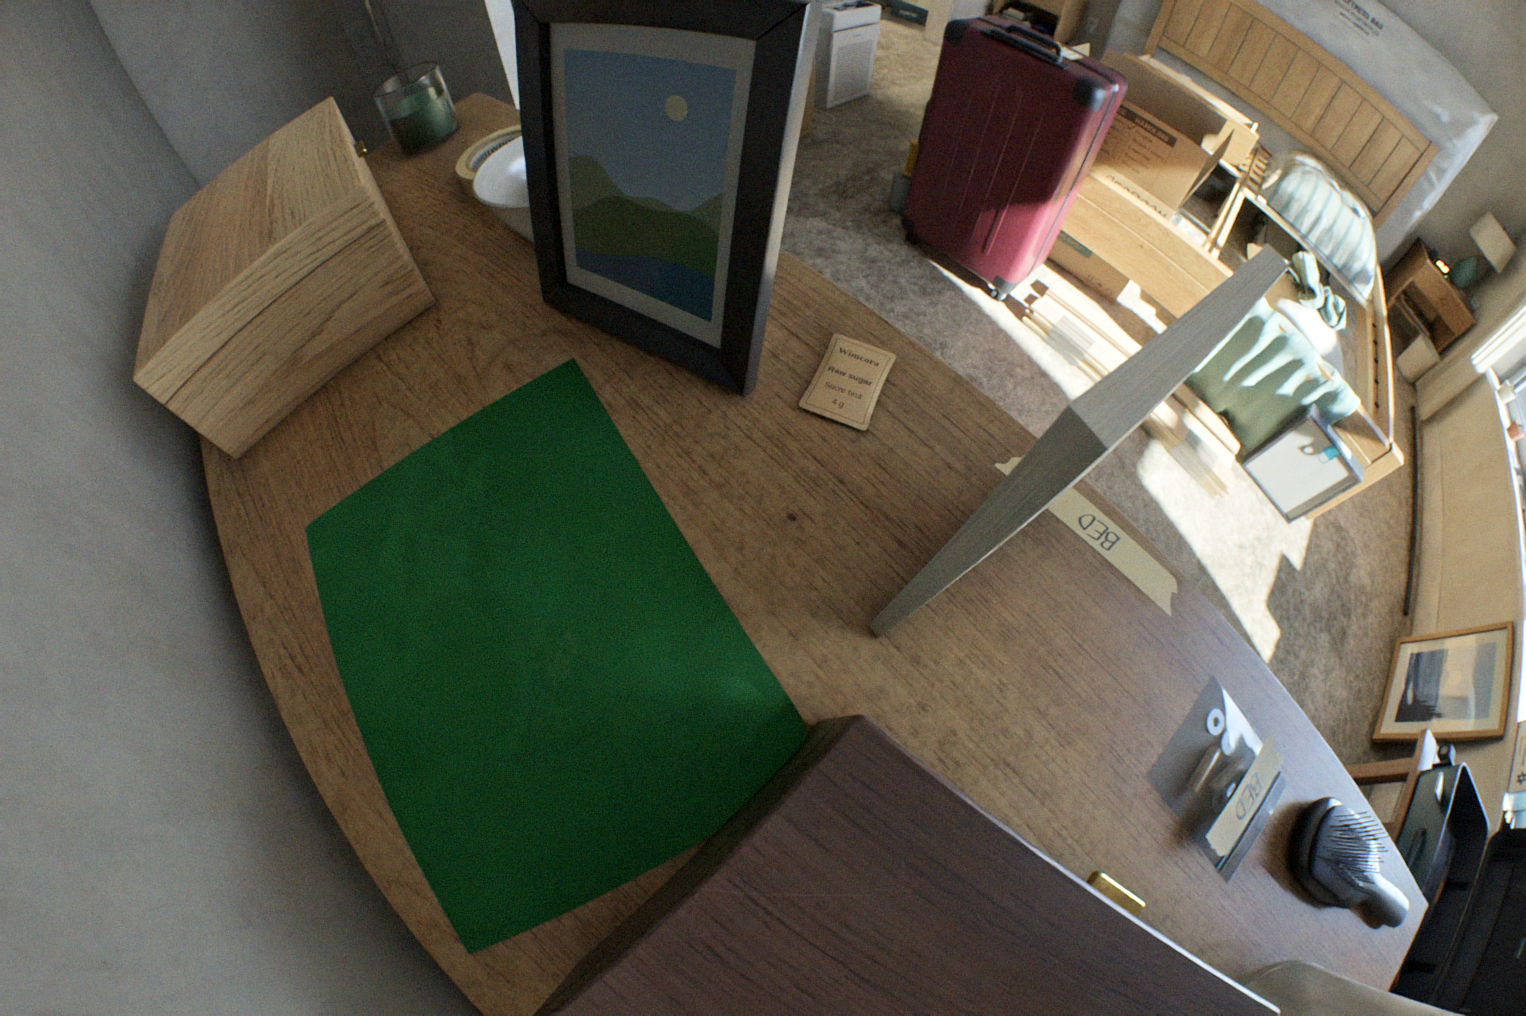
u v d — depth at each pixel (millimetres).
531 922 201
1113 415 82
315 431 310
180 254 243
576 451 301
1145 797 223
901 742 242
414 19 640
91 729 111
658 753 239
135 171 370
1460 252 1064
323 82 792
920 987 122
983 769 235
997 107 965
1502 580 630
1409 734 752
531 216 289
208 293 215
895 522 286
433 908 199
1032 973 121
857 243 1535
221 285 216
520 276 361
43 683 91
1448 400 1157
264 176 273
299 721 233
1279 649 1033
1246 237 1770
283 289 250
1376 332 1140
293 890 176
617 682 251
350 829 211
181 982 71
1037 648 259
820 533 284
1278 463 1129
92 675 129
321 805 255
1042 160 989
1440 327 1331
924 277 1482
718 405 314
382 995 166
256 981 107
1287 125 1474
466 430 307
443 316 348
